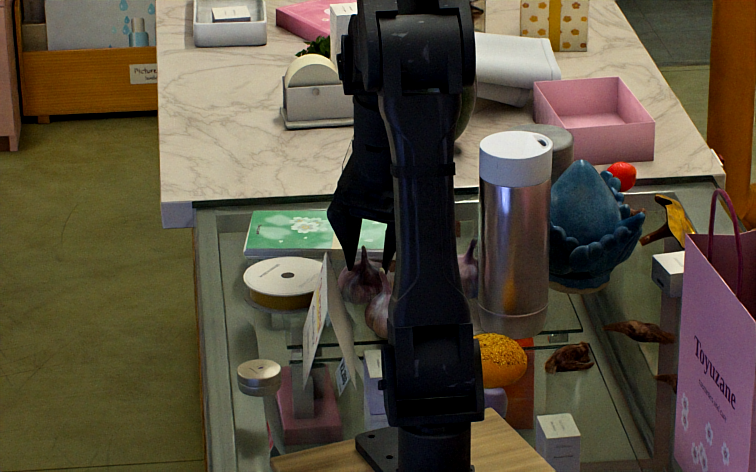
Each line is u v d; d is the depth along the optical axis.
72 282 4.394
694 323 1.839
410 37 1.774
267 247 2.316
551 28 2.900
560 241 2.193
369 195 2.141
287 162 2.565
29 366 4.062
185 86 2.802
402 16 1.792
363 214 2.141
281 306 2.200
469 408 1.834
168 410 3.904
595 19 3.037
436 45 1.775
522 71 2.667
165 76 2.837
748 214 3.782
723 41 3.641
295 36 2.979
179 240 4.579
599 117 2.687
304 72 2.646
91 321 4.233
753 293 1.874
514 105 2.713
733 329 1.740
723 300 1.758
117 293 4.346
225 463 1.946
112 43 5.166
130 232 4.618
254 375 2.033
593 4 3.098
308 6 3.017
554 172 2.316
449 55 1.777
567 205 2.197
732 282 1.859
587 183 2.198
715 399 1.801
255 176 2.527
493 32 2.989
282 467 1.900
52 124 5.196
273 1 3.119
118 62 5.148
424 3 1.844
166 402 3.932
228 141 2.627
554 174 2.317
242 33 2.932
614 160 2.553
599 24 3.018
